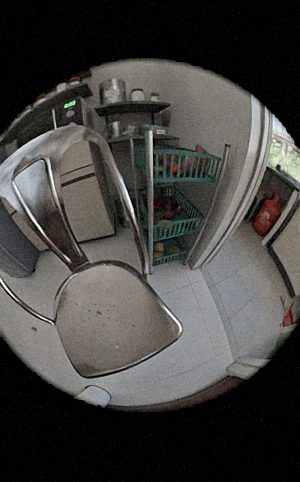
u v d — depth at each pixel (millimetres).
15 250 485
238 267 701
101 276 306
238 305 494
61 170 425
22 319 330
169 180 290
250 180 238
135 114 495
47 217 211
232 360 209
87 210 679
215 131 236
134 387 188
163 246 756
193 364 287
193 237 672
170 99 319
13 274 524
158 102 319
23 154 90
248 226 1036
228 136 198
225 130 192
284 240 475
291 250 373
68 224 254
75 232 784
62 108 154
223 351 294
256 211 933
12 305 365
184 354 353
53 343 316
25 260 599
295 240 319
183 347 389
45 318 164
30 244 712
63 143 143
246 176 226
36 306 484
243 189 269
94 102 321
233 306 502
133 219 226
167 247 788
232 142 198
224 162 244
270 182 683
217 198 388
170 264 795
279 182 526
